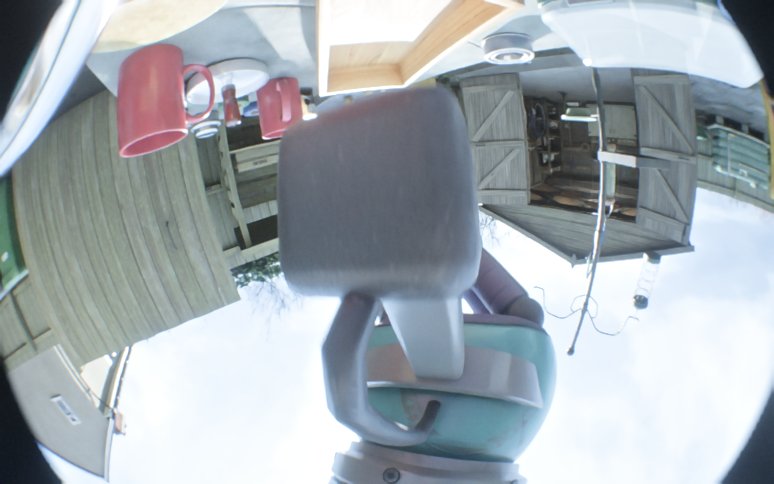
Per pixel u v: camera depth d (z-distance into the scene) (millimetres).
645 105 1482
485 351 57
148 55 109
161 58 122
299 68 330
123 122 119
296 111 381
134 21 51
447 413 51
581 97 3792
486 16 152
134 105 119
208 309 1383
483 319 75
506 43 261
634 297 749
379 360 66
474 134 3307
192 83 214
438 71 463
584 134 4704
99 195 782
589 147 4726
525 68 2435
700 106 1481
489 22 155
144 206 1019
